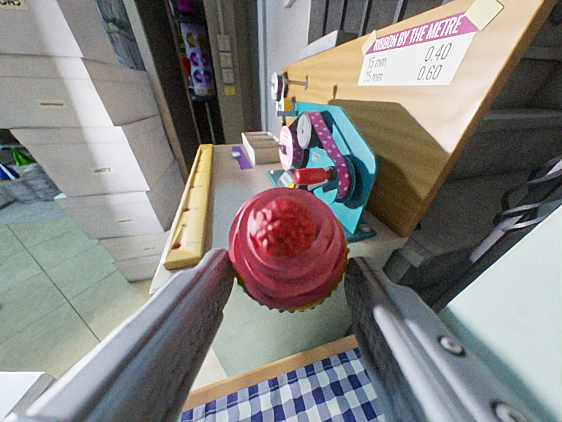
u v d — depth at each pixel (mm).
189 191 395
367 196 246
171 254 241
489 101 184
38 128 678
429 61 220
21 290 1169
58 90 633
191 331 58
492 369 192
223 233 301
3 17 521
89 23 645
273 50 918
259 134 803
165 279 227
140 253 1105
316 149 363
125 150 780
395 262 374
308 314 397
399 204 289
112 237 1006
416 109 243
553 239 143
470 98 190
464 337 213
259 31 1048
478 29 178
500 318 180
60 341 933
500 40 165
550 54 604
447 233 343
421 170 248
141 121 895
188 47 1740
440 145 222
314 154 374
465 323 210
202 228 288
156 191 991
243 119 1635
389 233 304
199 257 240
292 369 200
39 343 926
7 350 902
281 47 808
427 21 217
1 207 1989
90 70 631
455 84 200
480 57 179
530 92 698
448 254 311
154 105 1084
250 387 187
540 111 590
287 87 676
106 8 941
